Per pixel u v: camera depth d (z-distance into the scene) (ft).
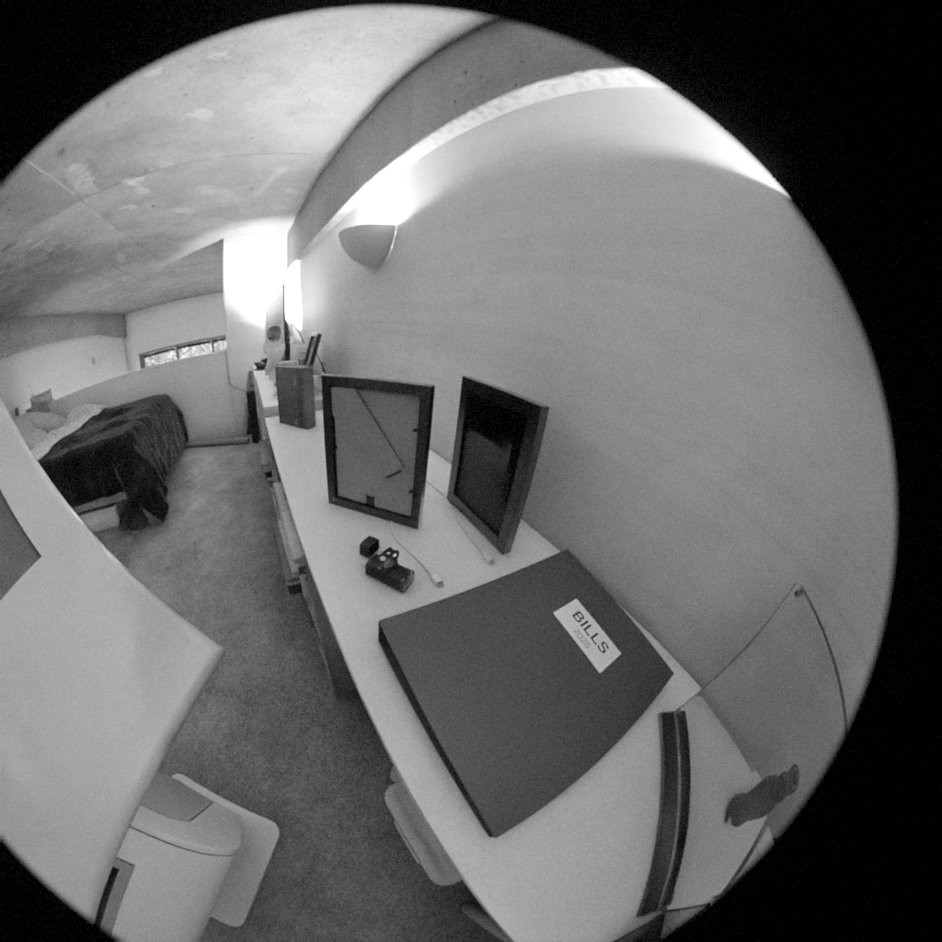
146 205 2.548
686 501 0.934
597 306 1.070
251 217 4.928
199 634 0.560
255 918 0.796
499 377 1.847
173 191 2.499
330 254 4.182
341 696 3.132
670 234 0.546
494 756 0.726
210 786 1.996
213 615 3.897
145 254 5.095
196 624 3.723
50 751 0.188
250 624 3.856
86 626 0.394
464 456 1.824
